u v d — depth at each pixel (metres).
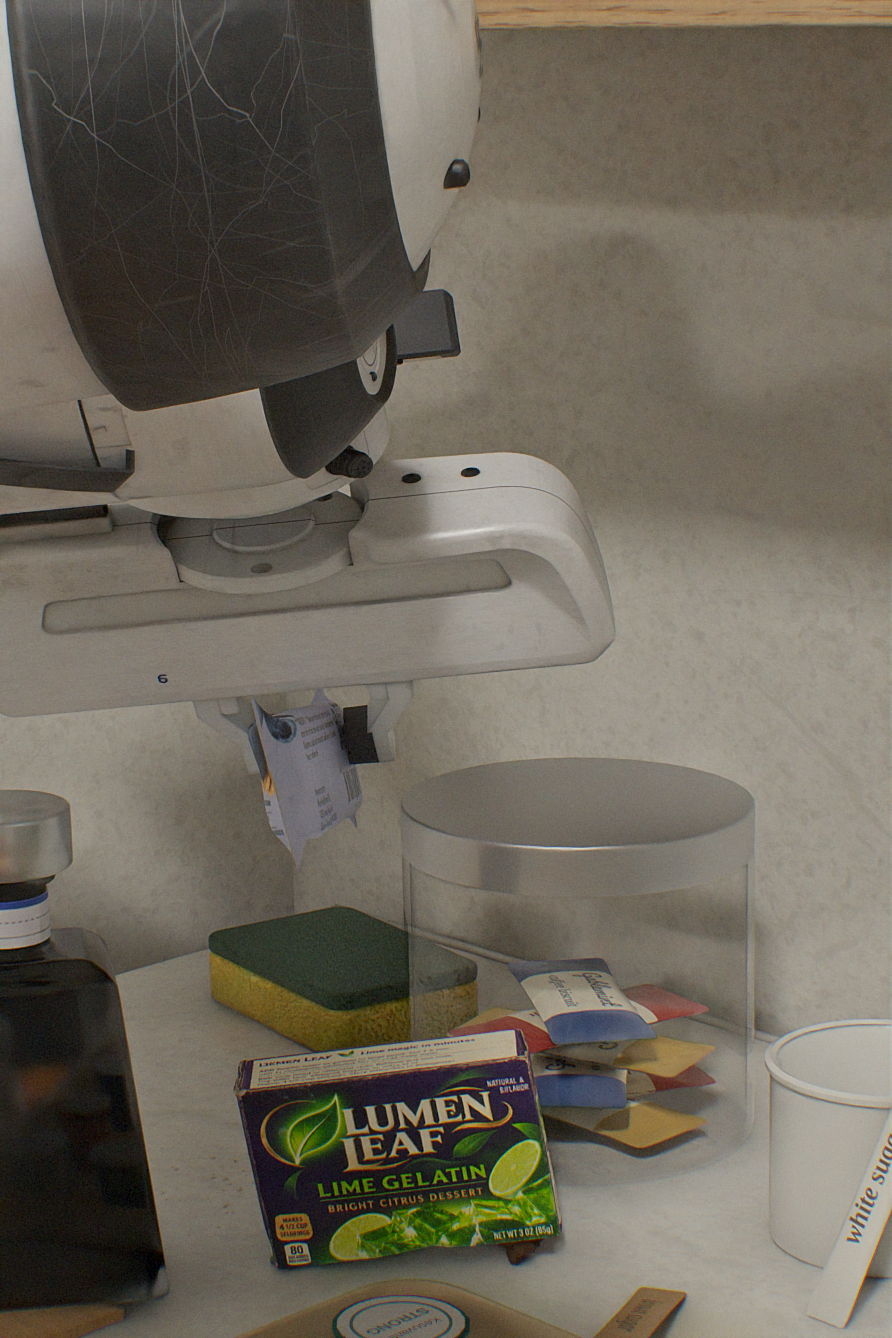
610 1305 0.884
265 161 0.339
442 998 1.105
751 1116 1.029
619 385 1.106
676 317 1.079
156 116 0.335
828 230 1.021
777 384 1.051
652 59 1.061
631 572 1.121
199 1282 0.906
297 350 0.368
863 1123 0.885
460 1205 0.905
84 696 0.954
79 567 0.919
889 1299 0.884
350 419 0.764
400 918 1.261
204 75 0.334
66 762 1.211
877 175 1.001
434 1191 0.904
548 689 1.167
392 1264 0.916
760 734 1.092
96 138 0.335
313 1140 0.900
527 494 0.913
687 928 1.139
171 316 0.353
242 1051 1.104
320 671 0.945
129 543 0.918
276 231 0.346
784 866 1.097
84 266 0.345
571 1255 0.920
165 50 0.333
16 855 0.847
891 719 1.046
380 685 0.959
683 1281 0.899
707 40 1.041
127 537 0.922
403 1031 1.099
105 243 0.343
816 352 1.036
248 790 1.280
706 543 1.091
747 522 1.075
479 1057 0.897
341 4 0.340
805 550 1.058
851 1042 0.945
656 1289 0.892
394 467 0.937
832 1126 0.890
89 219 0.340
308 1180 0.905
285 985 1.108
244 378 0.374
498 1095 0.896
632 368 1.099
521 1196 0.905
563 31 1.089
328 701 1.014
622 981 1.171
